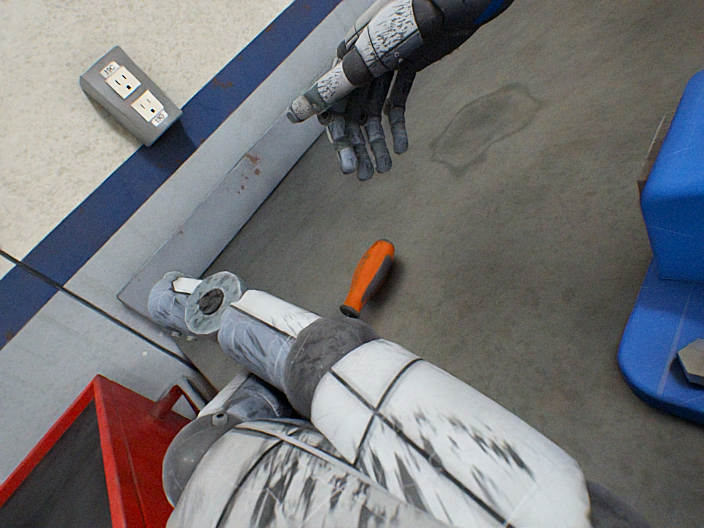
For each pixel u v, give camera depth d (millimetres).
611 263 203
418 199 366
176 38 597
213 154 650
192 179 633
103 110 549
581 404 169
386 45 215
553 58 379
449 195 338
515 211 274
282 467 52
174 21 593
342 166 276
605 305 191
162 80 591
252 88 679
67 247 540
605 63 321
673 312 158
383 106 307
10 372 516
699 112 145
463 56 539
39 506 418
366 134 299
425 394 54
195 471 58
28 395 531
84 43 528
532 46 425
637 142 245
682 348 141
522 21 489
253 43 672
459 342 231
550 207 256
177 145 614
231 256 604
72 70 523
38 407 539
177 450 63
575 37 379
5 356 511
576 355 184
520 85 386
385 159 293
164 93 555
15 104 492
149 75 580
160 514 315
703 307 152
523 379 192
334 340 68
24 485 486
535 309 213
